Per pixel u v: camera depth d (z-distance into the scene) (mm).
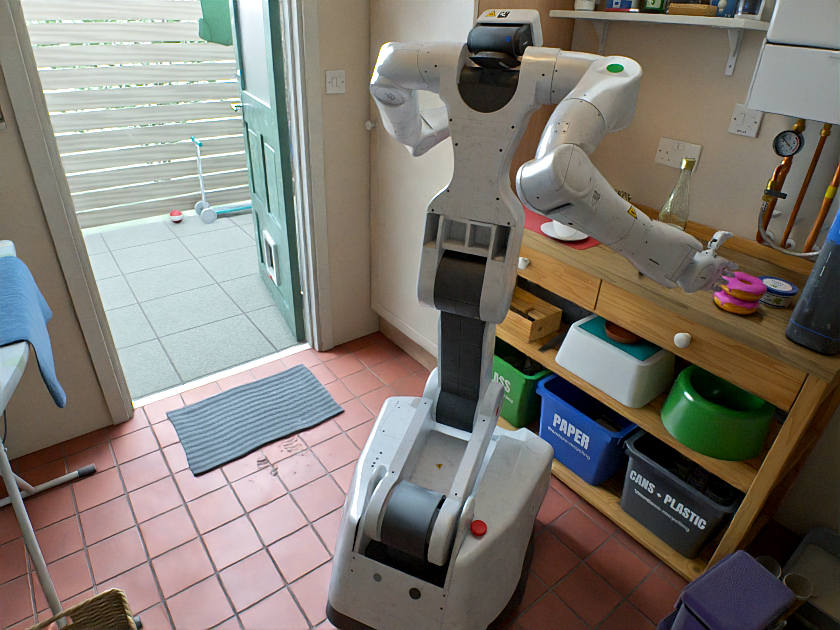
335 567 1314
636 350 1555
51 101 3253
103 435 1968
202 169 4037
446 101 1025
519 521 1311
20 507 1257
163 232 3791
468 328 1229
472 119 1017
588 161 783
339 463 1905
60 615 1129
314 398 2213
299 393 2237
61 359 1803
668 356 1559
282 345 2563
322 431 2048
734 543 1338
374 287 2522
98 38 3265
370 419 2121
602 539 1658
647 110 1711
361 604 1274
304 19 1812
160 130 3733
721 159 1567
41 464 1822
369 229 2405
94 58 3298
